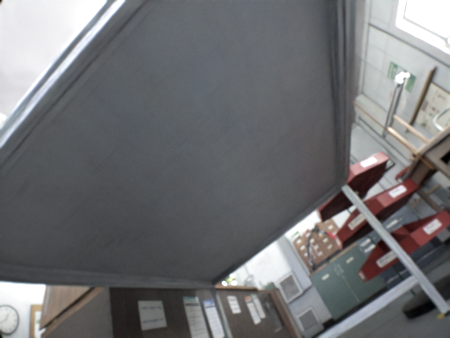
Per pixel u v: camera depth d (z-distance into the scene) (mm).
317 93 780
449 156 1689
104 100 477
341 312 3318
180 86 535
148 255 1016
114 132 537
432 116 2899
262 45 559
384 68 3250
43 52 1778
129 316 1141
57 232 670
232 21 486
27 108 408
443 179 3177
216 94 597
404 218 3576
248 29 514
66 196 598
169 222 910
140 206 763
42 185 543
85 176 583
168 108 561
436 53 2390
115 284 992
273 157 931
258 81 630
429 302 1322
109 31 368
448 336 805
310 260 3834
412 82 2927
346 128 965
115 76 455
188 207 898
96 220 712
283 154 950
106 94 470
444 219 1427
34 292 2578
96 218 706
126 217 769
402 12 2541
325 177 1340
